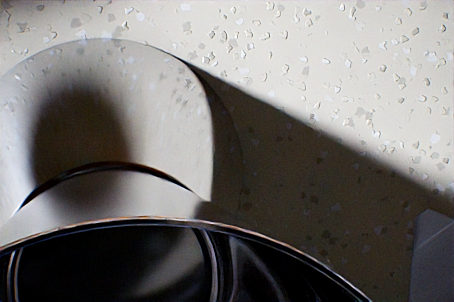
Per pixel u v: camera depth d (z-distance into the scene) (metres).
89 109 0.134
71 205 0.086
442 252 0.079
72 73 0.144
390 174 0.166
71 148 0.126
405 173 0.166
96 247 0.123
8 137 0.137
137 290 0.125
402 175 0.166
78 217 0.077
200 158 0.134
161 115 0.137
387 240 0.169
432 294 0.073
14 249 0.073
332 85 0.161
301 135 0.162
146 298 0.126
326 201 0.166
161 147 0.129
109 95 0.138
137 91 0.140
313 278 0.089
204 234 0.124
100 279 0.124
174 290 0.126
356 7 0.158
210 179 0.133
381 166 0.165
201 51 0.157
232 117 0.160
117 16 0.154
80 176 0.114
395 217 0.168
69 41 0.154
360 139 0.164
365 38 0.159
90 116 0.132
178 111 0.141
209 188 0.130
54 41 0.153
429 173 0.167
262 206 0.164
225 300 0.125
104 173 0.112
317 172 0.164
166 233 0.124
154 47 0.156
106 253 0.123
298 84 0.160
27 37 0.153
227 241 0.120
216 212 0.085
